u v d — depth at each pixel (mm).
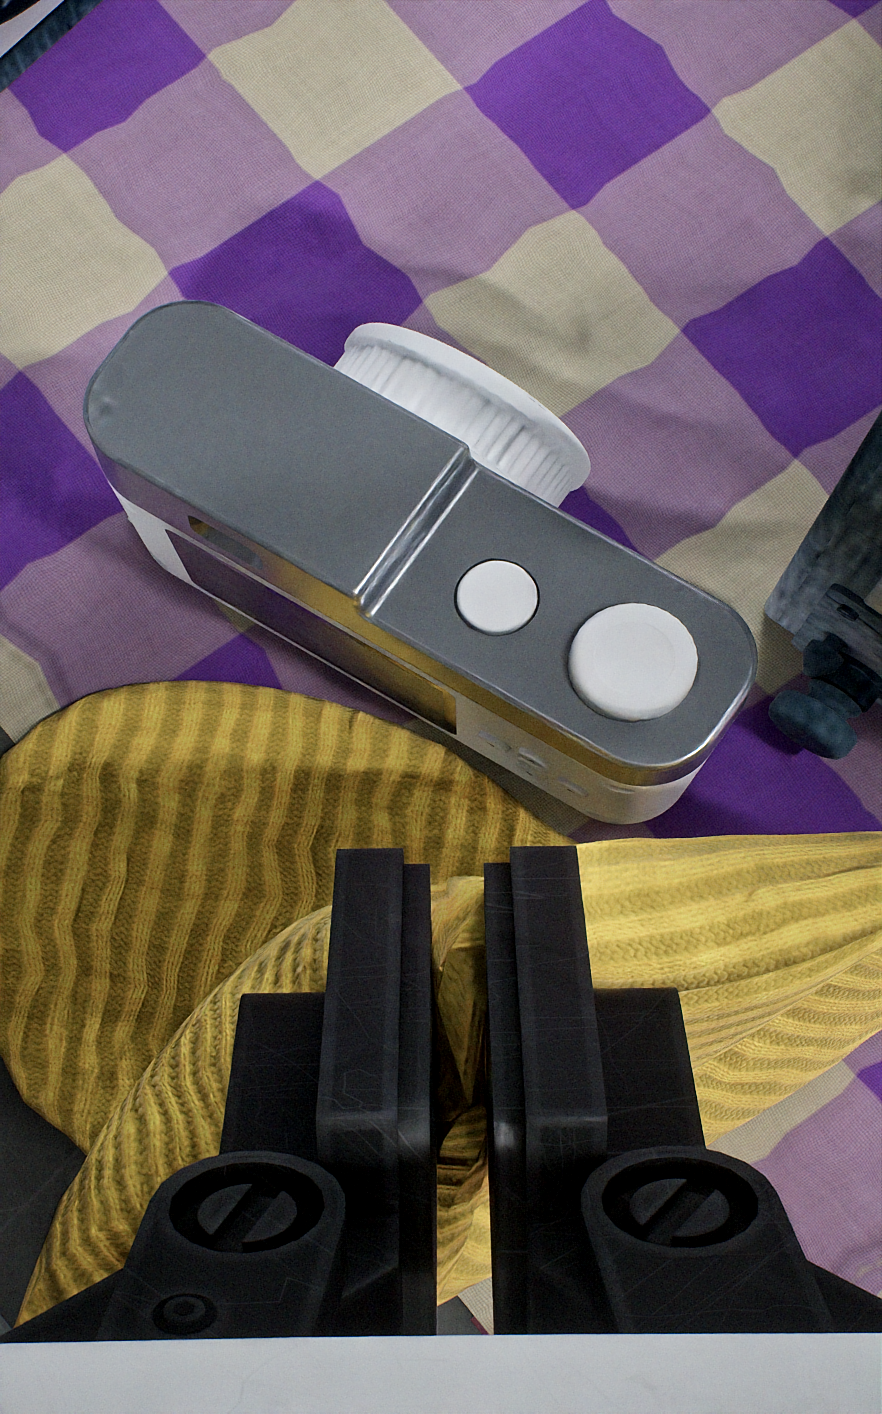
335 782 310
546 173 329
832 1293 149
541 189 329
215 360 265
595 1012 165
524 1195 158
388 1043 162
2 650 319
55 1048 306
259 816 309
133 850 309
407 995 170
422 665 272
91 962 307
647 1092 170
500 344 325
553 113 331
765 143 329
